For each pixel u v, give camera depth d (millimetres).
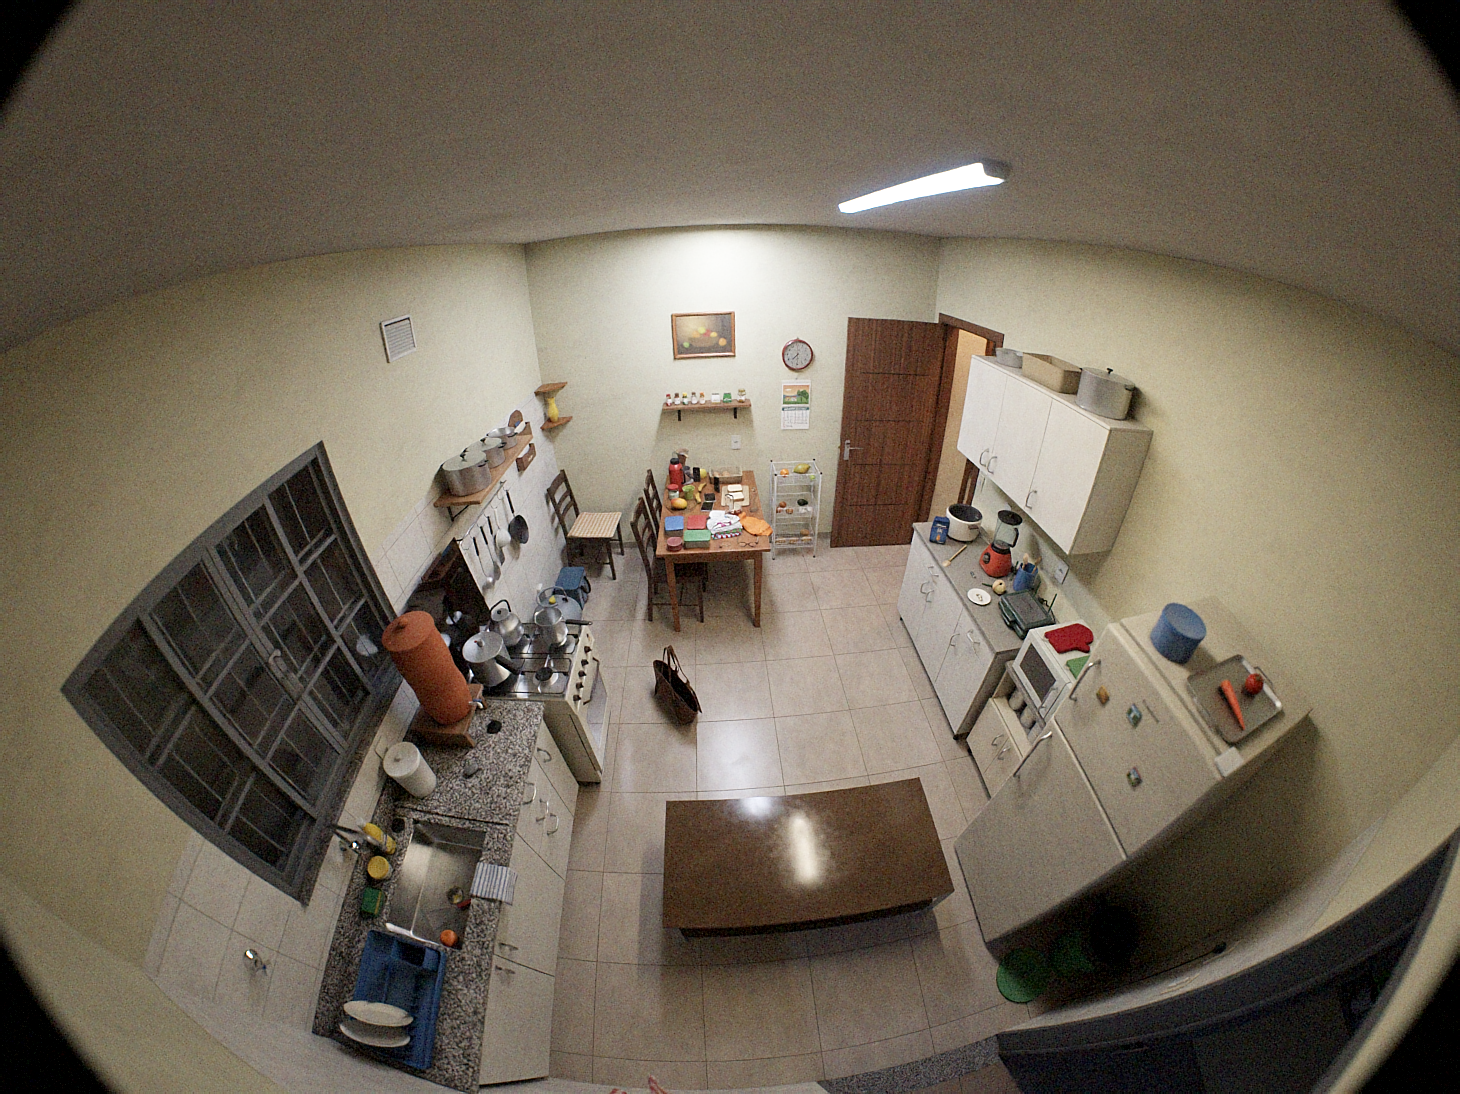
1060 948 1268
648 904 1810
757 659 3248
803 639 3402
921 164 883
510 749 1665
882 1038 1172
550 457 3808
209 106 126
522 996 1059
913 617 3182
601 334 3421
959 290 3009
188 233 339
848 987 1416
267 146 264
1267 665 829
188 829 463
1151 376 1462
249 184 329
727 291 3318
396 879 1114
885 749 2563
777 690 3006
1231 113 177
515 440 2581
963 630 2455
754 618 3516
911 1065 1028
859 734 2673
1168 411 1397
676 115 607
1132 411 1612
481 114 451
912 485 4061
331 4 111
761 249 3160
